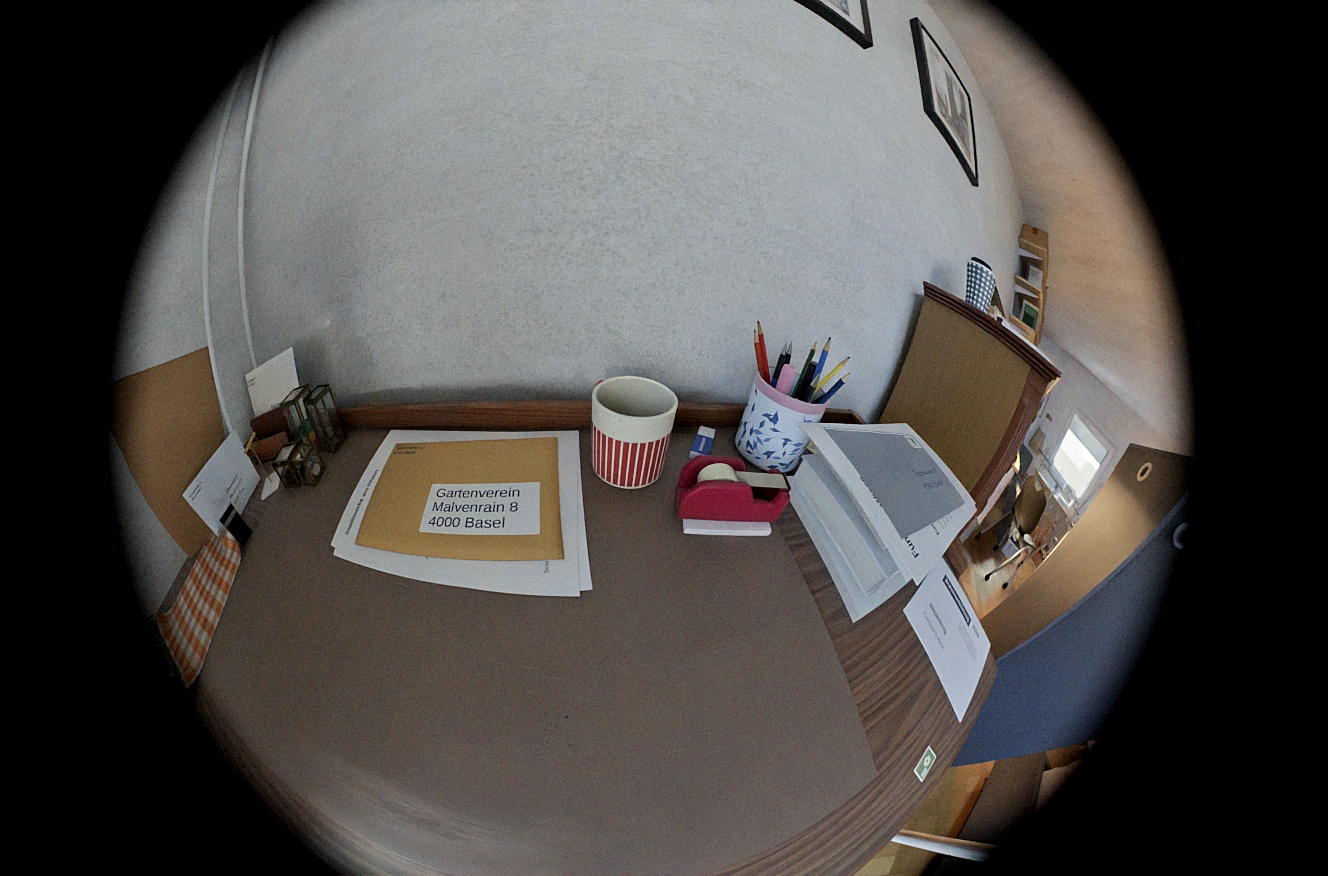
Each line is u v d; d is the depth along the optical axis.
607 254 0.335
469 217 0.252
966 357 0.289
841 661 0.144
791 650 0.162
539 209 0.276
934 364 0.384
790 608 0.197
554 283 0.344
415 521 0.197
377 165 0.113
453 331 0.343
